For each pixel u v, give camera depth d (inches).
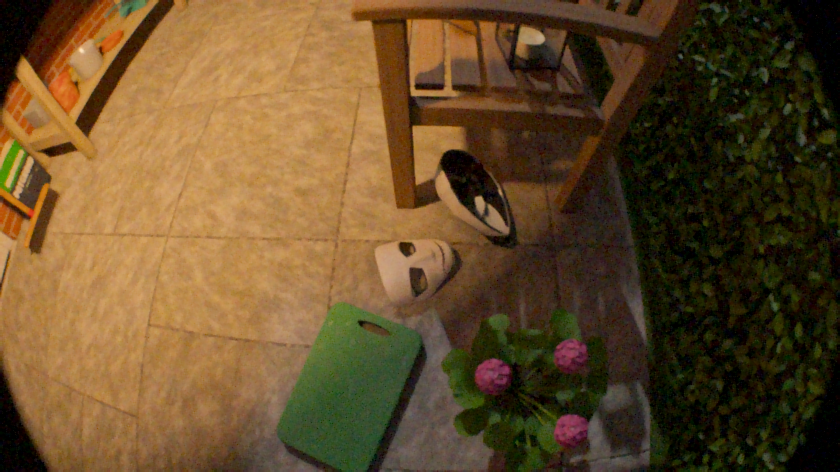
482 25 33.38
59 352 36.07
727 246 29.14
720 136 30.26
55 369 34.91
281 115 50.85
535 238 42.19
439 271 38.90
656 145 44.37
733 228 26.82
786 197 18.73
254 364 36.92
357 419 33.67
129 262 41.97
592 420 33.67
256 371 36.61
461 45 31.94
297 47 57.55
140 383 35.45
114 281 40.82
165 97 54.99
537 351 28.65
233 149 48.72
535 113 29.61
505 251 41.66
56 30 44.77
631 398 34.25
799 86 15.38
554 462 32.13
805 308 17.12
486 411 26.90
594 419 33.70
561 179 45.37
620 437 32.58
